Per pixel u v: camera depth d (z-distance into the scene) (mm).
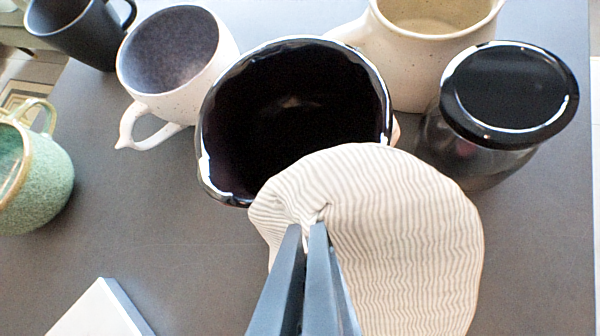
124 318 232
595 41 1071
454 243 114
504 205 222
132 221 280
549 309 195
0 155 299
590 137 226
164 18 268
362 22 226
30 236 298
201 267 252
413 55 206
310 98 189
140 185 292
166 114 248
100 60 326
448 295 137
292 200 100
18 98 1596
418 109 248
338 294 66
